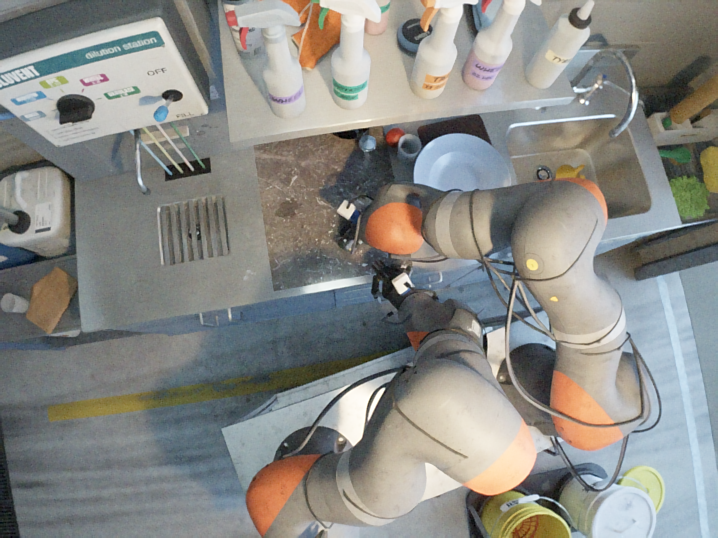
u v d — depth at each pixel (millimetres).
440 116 832
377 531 1939
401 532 1941
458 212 778
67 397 1988
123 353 2043
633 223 1317
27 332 1368
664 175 1357
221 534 1904
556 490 1891
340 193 1292
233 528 1913
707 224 1677
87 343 1913
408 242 919
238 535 1907
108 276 1220
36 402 1973
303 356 2080
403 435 536
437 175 1300
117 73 688
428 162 1275
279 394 1910
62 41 598
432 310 946
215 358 2060
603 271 2220
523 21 859
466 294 2167
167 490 1931
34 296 1359
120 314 1201
